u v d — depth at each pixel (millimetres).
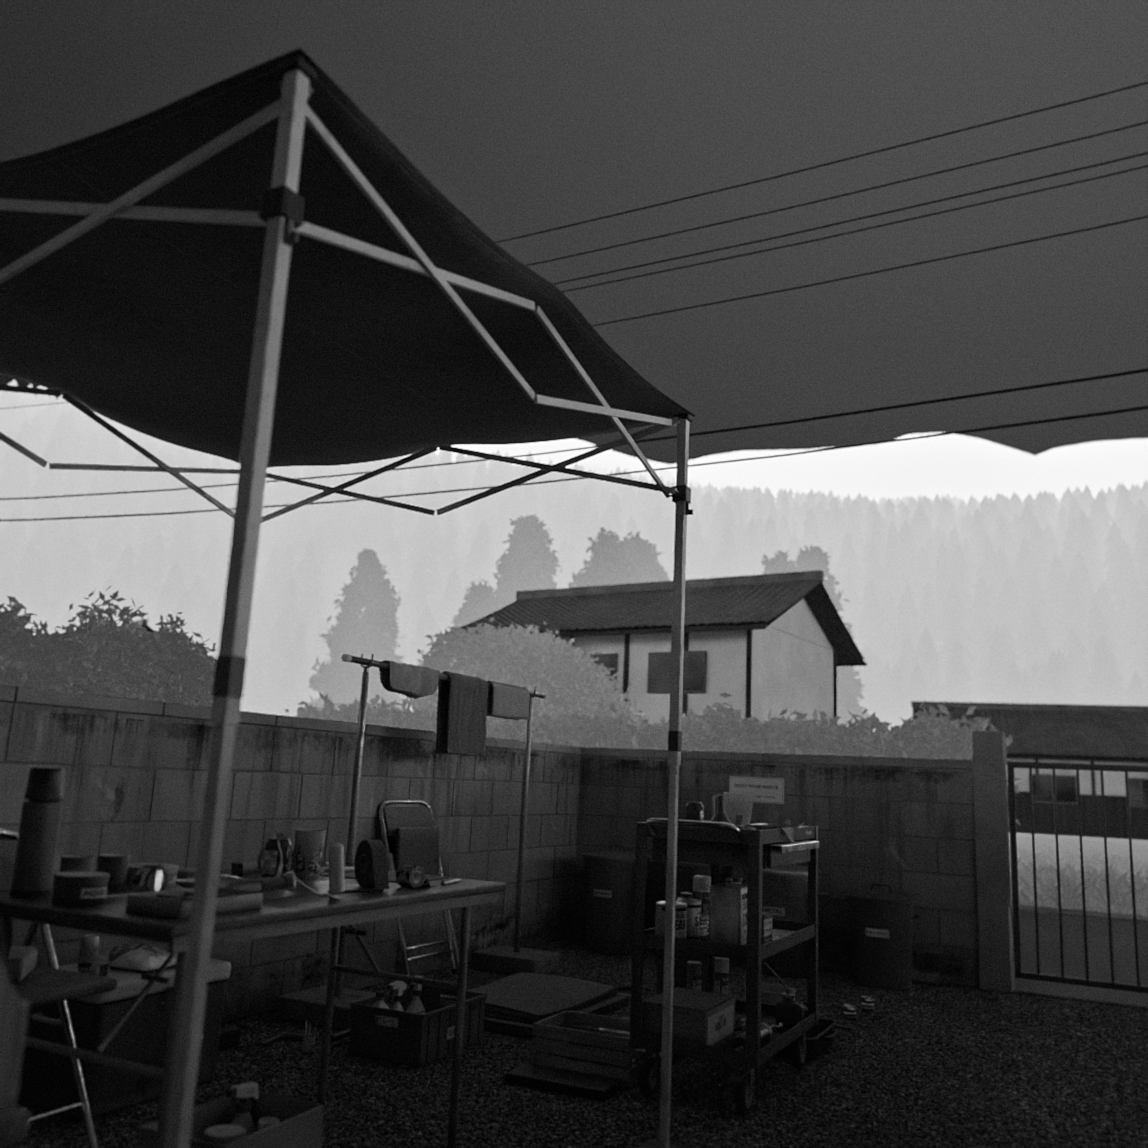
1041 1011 5059
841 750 12390
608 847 6703
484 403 3089
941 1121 3281
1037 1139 3155
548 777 6508
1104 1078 3880
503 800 6015
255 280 2371
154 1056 3117
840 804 6101
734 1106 3324
